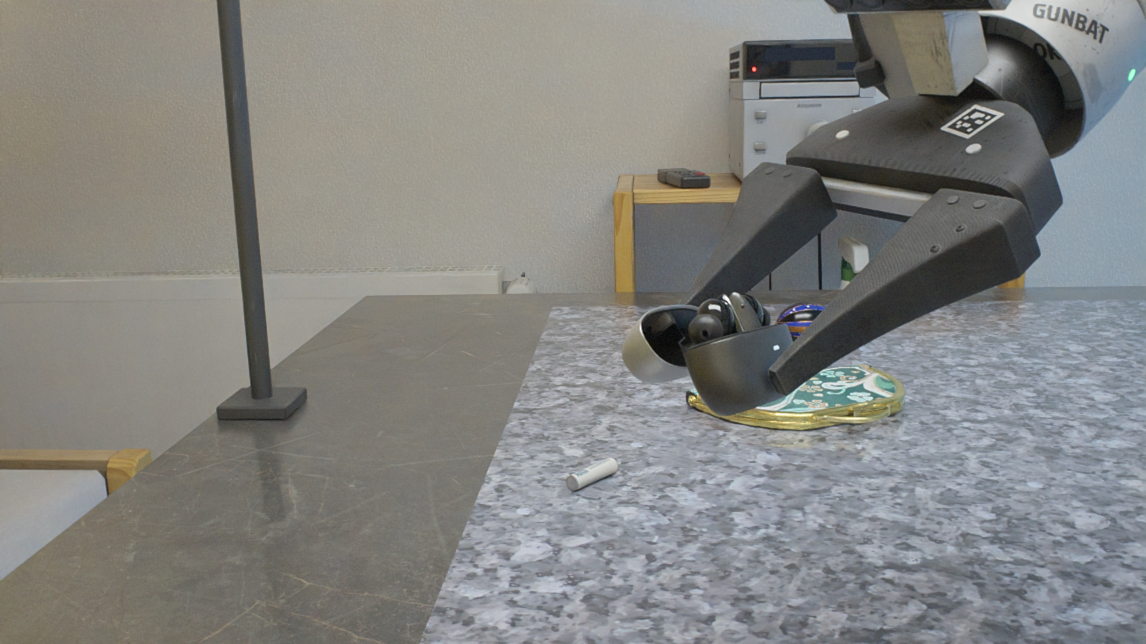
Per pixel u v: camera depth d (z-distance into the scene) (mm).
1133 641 496
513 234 1955
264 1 1895
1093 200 1870
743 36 1852
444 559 615
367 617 549
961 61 423
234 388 1956
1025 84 428
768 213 451
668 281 1954
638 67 1876
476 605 553
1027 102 427
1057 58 462
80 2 1918
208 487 737
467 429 850
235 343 1937
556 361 1042
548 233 1950
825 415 813
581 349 1086
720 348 370
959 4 395
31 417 1998
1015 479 704
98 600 572
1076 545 601
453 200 1949
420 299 1382
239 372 1949
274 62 1917
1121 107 1832
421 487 728
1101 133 1844
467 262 1973
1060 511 649
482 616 541
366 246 1979
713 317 378
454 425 861
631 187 1632
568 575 585
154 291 1926
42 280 1938
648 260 1948
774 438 800
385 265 1985
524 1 1865
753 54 1531
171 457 800
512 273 1971
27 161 1989
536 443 803
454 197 1948
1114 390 895
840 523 643
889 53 503
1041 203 386
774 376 377
